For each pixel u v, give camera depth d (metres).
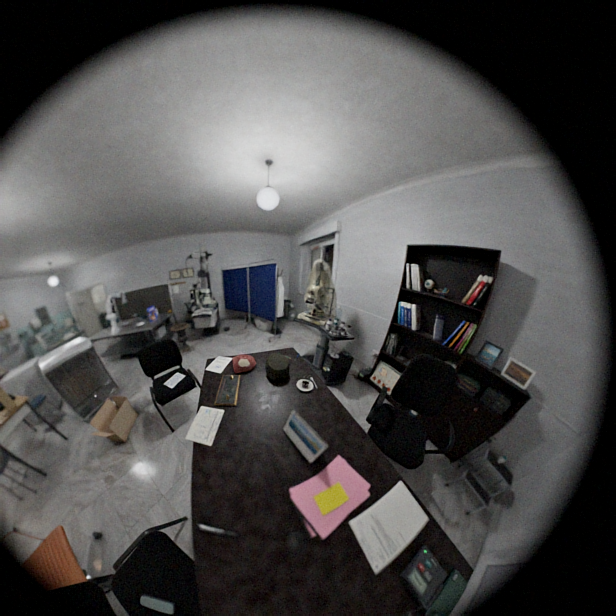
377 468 0.337
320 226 2.511
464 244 0.435
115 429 0.699
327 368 1.728
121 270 2.646
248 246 3.777
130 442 0.780
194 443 0.460
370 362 1.976
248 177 1.129
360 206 1.423
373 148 0.403
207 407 0.656
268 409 0.676
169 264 3.237
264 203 1.093
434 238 0.701
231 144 0.555
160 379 1.137
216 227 2.889
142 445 0.806
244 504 0.269
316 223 2.589
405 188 0.691
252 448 0.476
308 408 0.679
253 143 0.572
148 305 2.688
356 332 2.232
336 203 1.635
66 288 1.739
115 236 1.588
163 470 0.675
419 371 0.669
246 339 3.139
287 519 0.226
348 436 0.504
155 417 1.138
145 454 0.741
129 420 0.927
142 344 2.297
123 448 0.694
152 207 1.270
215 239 3.370
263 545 0.148
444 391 0.508
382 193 0.988
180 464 0.771
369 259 1.660
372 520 0.168
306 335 3.417
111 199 0.640
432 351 0.988
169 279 3.442
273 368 0.858
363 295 1.951
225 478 0.348
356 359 2.273
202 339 3.095
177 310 3.968
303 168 0.933
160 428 1.036
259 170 1.001
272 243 3.935
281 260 4.298
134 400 1.264
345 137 0.389
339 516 0.209
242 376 0.917
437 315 0.814
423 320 1.071
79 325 2.043
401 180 0.637
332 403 0.700
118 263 2.502
